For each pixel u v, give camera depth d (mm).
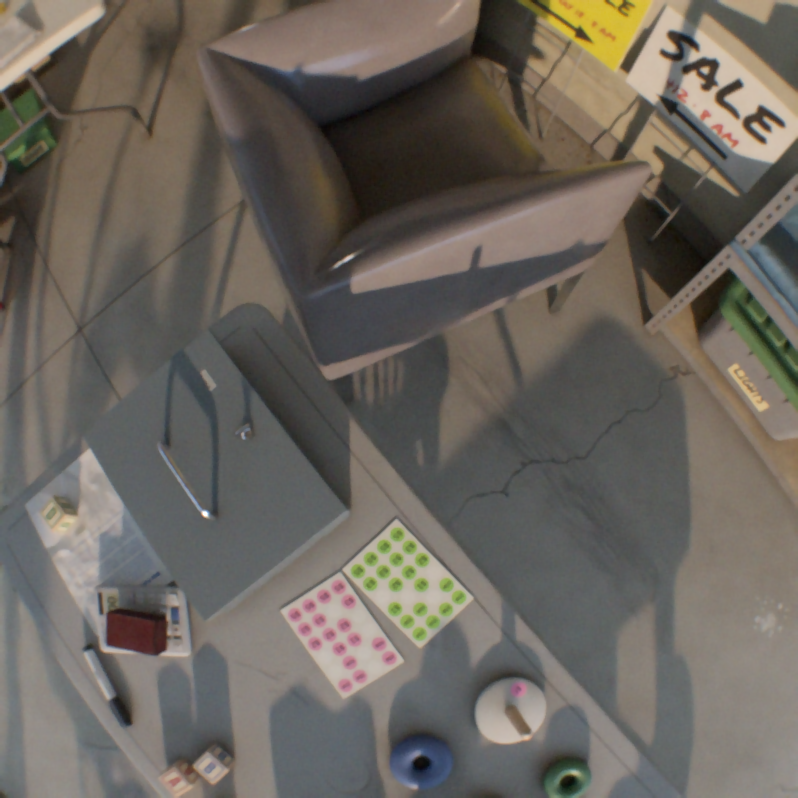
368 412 1563
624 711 1367
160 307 1635
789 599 1429
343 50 1065
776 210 919
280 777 682
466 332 1618
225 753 681
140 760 679
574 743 695
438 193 969
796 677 1366
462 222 894
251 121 951
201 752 688
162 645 693
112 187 1744
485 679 720
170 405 713
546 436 1550
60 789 1272
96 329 1620
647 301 1647
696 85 1194
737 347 1343
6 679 1354
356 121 1233
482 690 717
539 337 1616
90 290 1651
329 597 745
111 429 704
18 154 1691
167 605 726
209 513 653
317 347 1041
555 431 1553
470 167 1177
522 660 726
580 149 1778
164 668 717
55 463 785
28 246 1696
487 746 696
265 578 694
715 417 1564
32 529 759
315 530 678
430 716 708
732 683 1374
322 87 1111
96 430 704
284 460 697
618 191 954
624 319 1632
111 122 1819
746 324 1235
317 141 1028
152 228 1700
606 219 1058
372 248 886
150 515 679
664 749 1332
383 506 776
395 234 895
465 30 1188
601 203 972
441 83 1270
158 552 669
